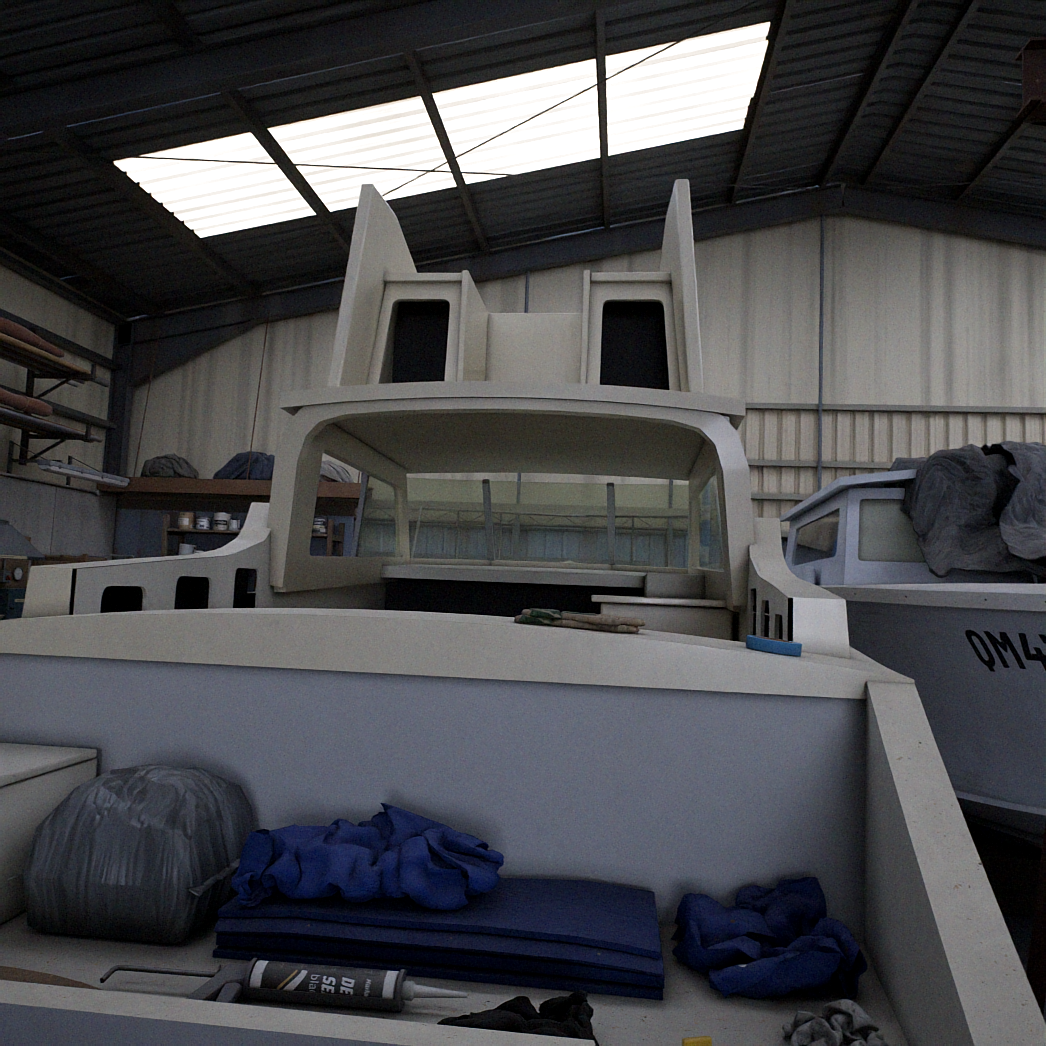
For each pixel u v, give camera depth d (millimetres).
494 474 9411
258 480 8976
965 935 1043
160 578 2553
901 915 1237
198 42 5679
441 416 3778
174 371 9950
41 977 1212
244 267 8766
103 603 2452
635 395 3320
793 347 9175
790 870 1554
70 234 8007
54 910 1404
